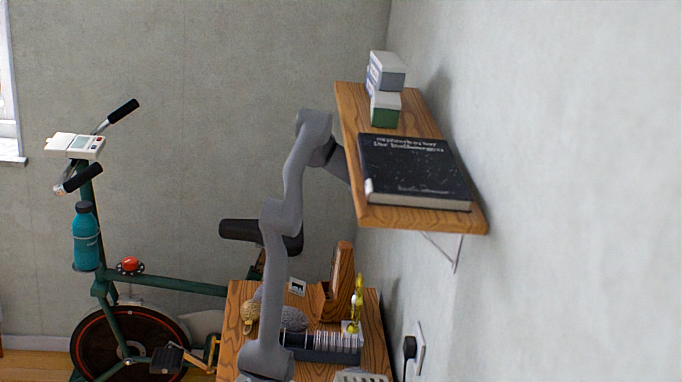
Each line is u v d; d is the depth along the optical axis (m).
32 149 2.286
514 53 1.015
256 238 2.104
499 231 1.020
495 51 1.102
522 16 0.994
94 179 2.352
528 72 0.954
